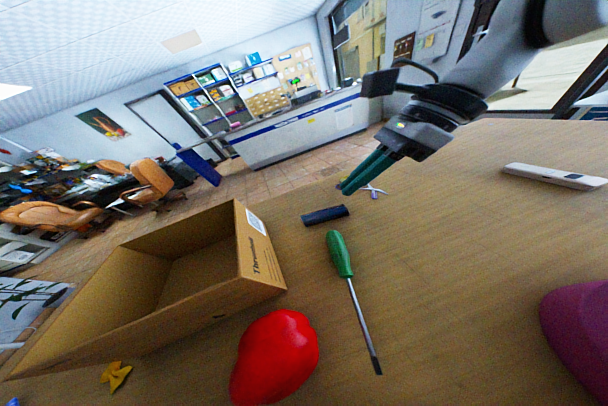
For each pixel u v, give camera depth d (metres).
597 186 0.218
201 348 0.211
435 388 0.134
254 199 1.980
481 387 0.128
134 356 0.216
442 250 0.218
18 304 1.300
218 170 3.656
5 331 1.195
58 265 2.158
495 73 0.118
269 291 0.214
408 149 0.170
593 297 0.123
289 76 3.421
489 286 0.174
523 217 0.221
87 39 1.544
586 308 0.120
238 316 0.229
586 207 0.207
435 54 1.719
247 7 1.966
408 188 0.335
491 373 0.131
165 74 2.916
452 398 0.128
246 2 1.871
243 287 0.174
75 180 3.482
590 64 1.059
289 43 3.061
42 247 2.567
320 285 0.230
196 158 2.641
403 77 2.167
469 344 0.147
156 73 2.863
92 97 2.862
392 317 0.178
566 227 0.196
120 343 0.169
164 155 3.914
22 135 2.992
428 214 0.270
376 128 2.717
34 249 2.554
